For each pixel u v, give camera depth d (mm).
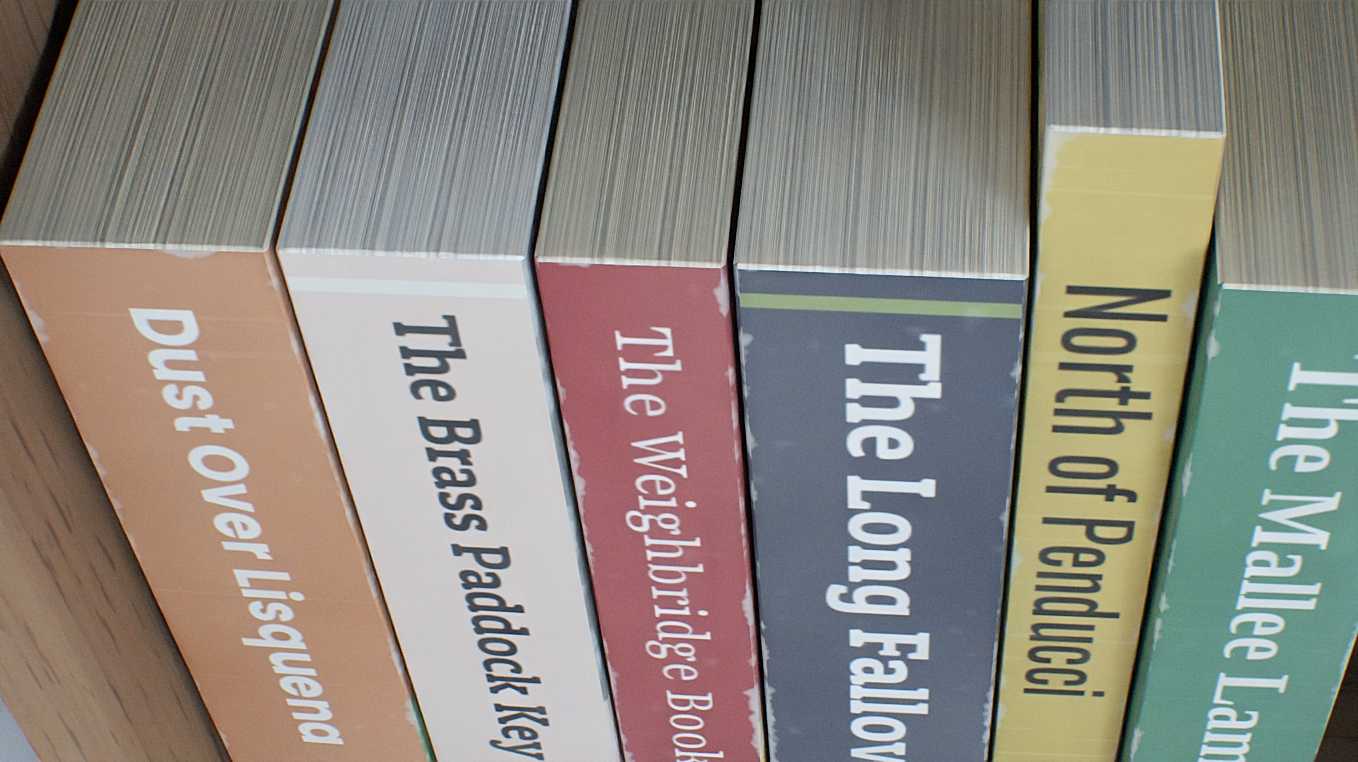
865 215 295
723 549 343
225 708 400
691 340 304
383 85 313
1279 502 321
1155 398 315
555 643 370
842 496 329
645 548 345
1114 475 330
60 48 329
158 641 381
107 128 312
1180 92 277
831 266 290
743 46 313
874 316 297
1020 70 307
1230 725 371
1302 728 370
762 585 350
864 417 314
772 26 314
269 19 321
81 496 345
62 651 343
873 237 293
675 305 299
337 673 385
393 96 311
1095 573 350
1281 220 290
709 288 295
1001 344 299
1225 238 289
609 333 305
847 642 361
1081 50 282
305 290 304
